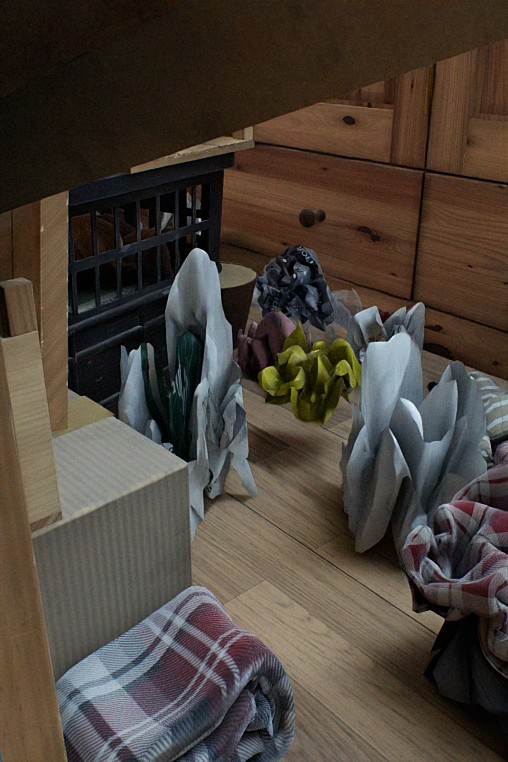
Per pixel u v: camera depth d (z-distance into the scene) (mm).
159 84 300
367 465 741
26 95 340
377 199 1264
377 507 728
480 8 223
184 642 511
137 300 915
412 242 1234
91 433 589
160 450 566
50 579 493
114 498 511
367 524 741
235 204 1552
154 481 533
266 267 1308
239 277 1320
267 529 822
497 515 561
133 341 937
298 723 591
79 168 356
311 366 935
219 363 829
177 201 929
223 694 480
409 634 680
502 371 1174
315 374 883
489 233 1120
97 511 503
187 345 804
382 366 776
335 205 1340
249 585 739
